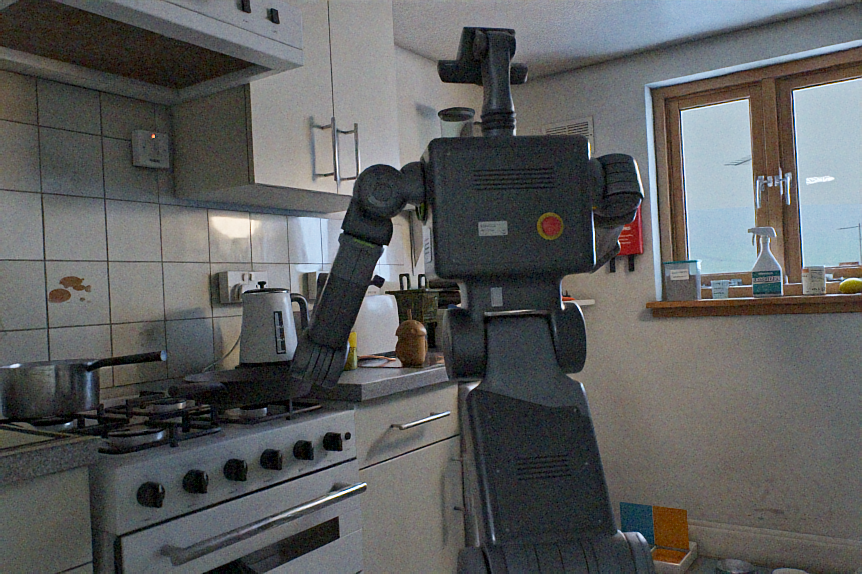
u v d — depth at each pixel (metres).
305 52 1.893
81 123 1.684
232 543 1.165
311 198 2.023
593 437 1.189
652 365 2.998
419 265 2.807
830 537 2.642
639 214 2.983
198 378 1.537
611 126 3.076
